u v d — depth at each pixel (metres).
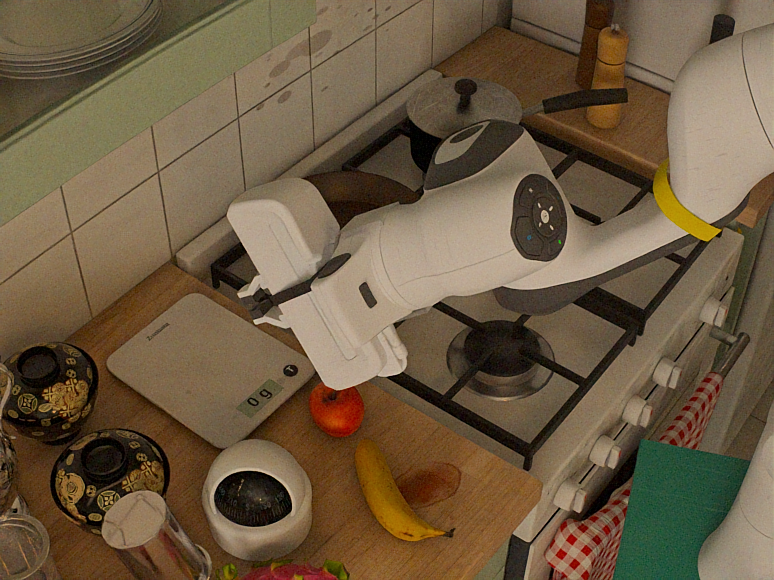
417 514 1.209
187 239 1.519
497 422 1.360
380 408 1.320
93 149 0.868
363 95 1.723
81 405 1.214
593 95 1.607
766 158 0.799
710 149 0.811
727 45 0.801
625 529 1.306
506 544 1.347
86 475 1.110
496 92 1.637
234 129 1.498
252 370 1.338
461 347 1.446
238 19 0.943
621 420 1.449
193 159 1.454
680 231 0.888
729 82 0.784
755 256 1.888
